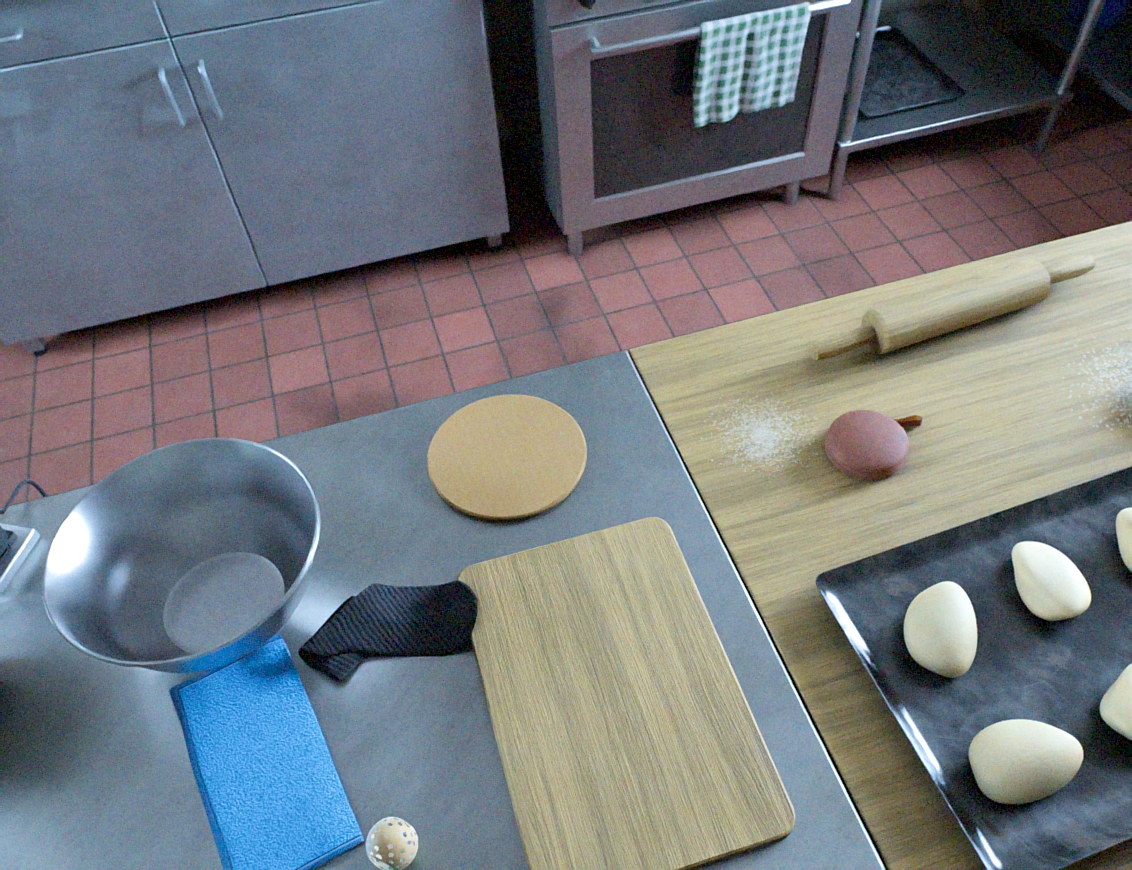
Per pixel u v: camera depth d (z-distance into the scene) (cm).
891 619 96.6
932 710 90.3
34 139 206.4
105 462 230.4
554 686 91.8
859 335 117.3
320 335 256.0
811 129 255.5
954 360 119.6
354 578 102.5
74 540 94.1
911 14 313.7
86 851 85.3
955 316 118.5
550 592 98.5
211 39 202.1
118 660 83.5
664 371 120.2
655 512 106.5
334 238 249.1
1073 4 302.9
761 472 109.6
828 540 103.3
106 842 85.7
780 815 83.3
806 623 97.1
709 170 256.3
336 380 245.1
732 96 231.5
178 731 92.2
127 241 231.5
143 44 198.8
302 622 99.3
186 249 238.1
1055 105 284.2
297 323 259.3
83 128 207.9
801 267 266.2
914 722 89.6
